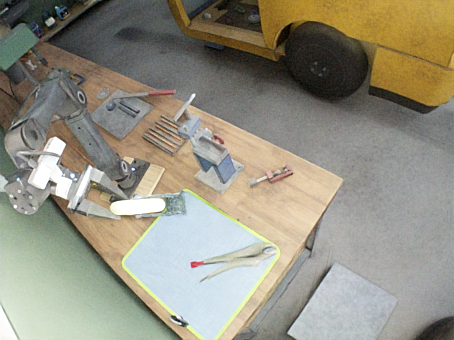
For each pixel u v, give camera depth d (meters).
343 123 1.998
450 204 1.505
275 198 0.862
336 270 1.424
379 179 1.712
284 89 2.297
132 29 3.486
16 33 1.209
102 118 1.226
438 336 0.944
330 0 1.446
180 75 2.687
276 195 0.866
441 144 1.726
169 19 3.395
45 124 0.543
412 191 1.615
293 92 2.259
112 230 0.922
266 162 0.936
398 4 1.218
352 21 1.460
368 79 2.173
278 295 1.333
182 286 0.773
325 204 0.816
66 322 0.391
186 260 0.813
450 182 1.575
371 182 1.715
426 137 1.782
